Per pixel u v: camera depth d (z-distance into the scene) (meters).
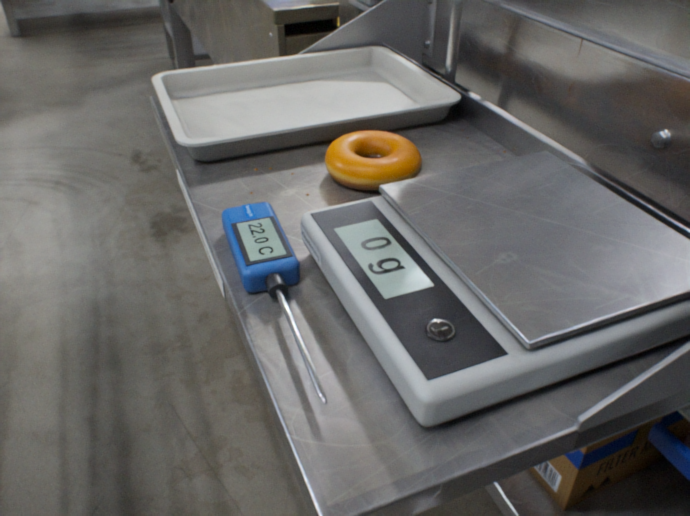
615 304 0.342
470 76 0.763
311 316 0.405
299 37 1.162
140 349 1.693
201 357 1.666
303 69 0.785
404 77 0.754
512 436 0.323
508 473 0.323
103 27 4.513
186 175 0.573
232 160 0.599
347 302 0.384
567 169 0.480
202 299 1.874
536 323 0.329
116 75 3.625
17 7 4.256
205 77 0.743
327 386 0.353
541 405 0.341
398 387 0.331
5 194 2.430
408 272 0.383
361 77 0.791
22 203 2.370
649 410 0.349
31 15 4.315
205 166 0.588
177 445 1.427
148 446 1.425
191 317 1.804
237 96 0.736
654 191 0.535
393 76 0.778
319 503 0.292
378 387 0.352
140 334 1.744
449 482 0.303
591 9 0.568
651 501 0.950
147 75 3.622
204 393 1.559
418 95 0.724
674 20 0.490
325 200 0.532
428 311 0.352
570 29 0.586
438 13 0.799
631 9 0.526
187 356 1.670
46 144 2.821
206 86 0.748
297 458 0.313
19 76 3.621
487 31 0.709
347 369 0.364
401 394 0.329
